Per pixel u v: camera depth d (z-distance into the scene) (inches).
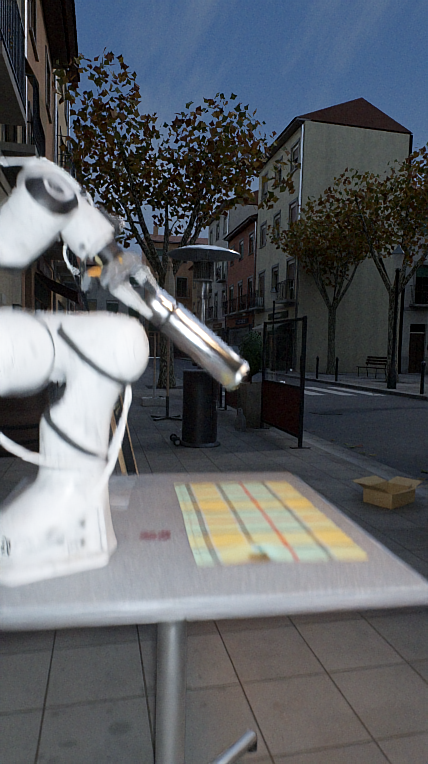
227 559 32.23
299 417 220.66
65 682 63.75
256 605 27.38
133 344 30.27
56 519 30.41
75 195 35.18
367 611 83.17
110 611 26.24
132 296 37.42
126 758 52.24
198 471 174.79
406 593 28.81
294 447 220.31
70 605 26.11
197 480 51.45
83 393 30.69
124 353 29.95
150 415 315.00
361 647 72.98
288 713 59.32
